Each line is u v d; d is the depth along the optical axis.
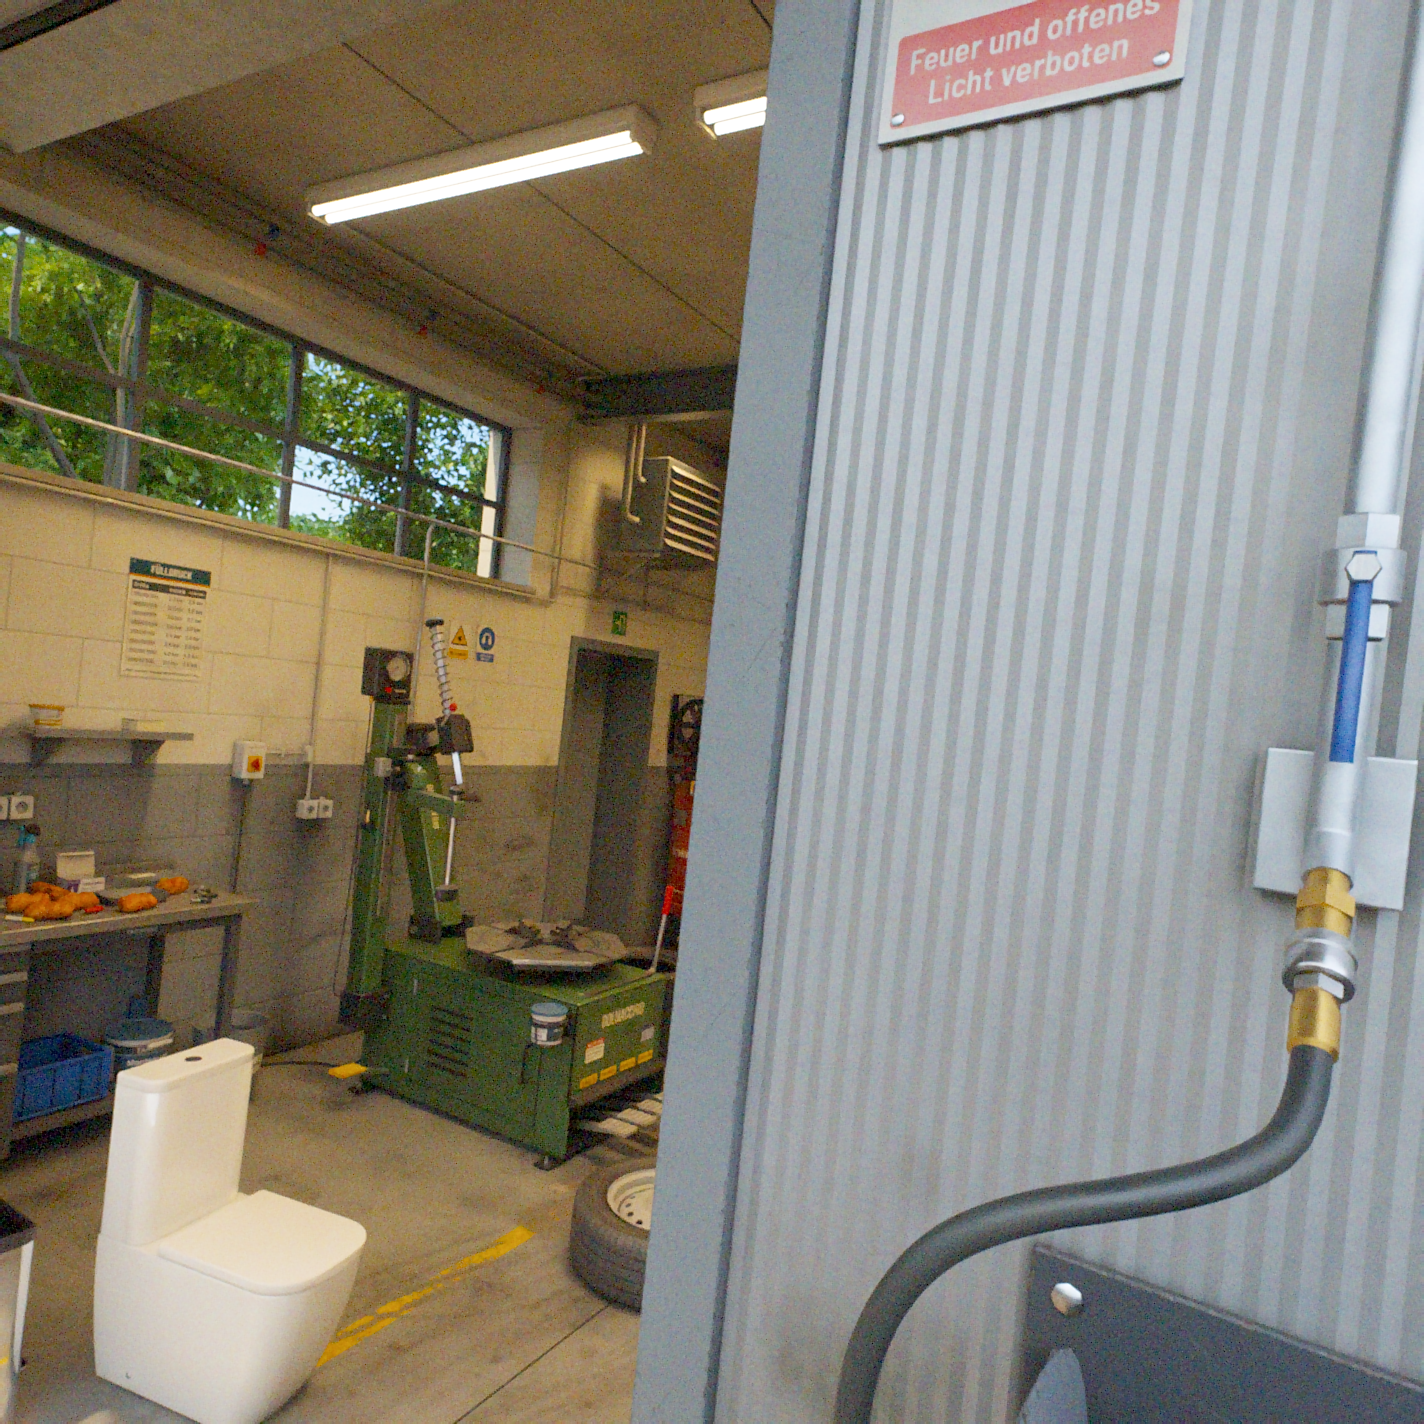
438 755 5.258
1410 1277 0.482
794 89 0.655
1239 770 0.522
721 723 0.664
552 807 6.088
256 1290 2.272
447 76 3.135
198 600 4.072
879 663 0.625
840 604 0.639
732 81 2.981
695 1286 0.658
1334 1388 0.487
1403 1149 0.483
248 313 4.393
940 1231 0.378
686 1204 0.663
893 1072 0.609
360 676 4.787
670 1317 0.666
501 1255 3.157
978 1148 0.582
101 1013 3.912
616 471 6.311
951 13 0.613
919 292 0.621
